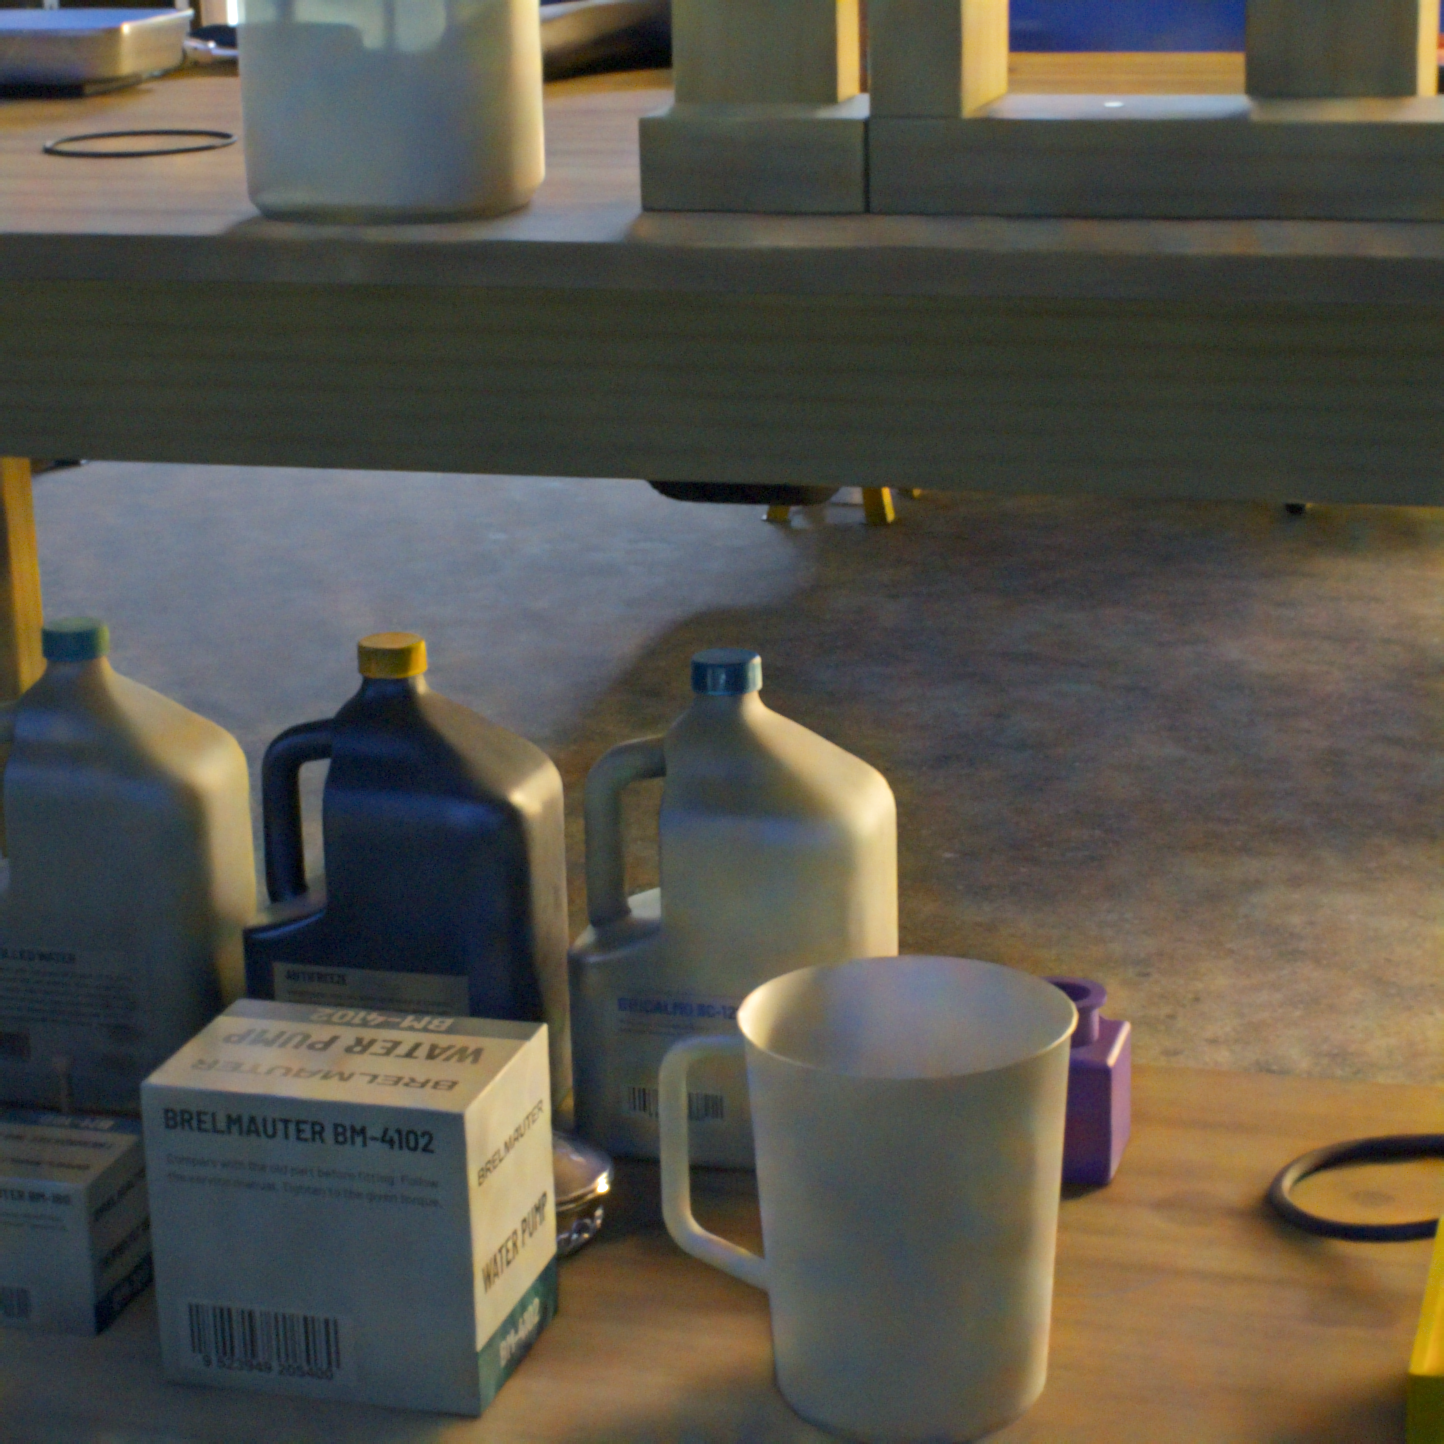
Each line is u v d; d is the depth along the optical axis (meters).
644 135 1.386
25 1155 1.793
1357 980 2.792
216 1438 1.670
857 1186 1.599
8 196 1.495
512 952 1.973
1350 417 1.325
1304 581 4.066
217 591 4.160
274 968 2.004
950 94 1.347
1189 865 3.080
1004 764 3.391
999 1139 1.598
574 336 1.403
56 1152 1.796
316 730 2.012
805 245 1.297
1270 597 3.997
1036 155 1.344
